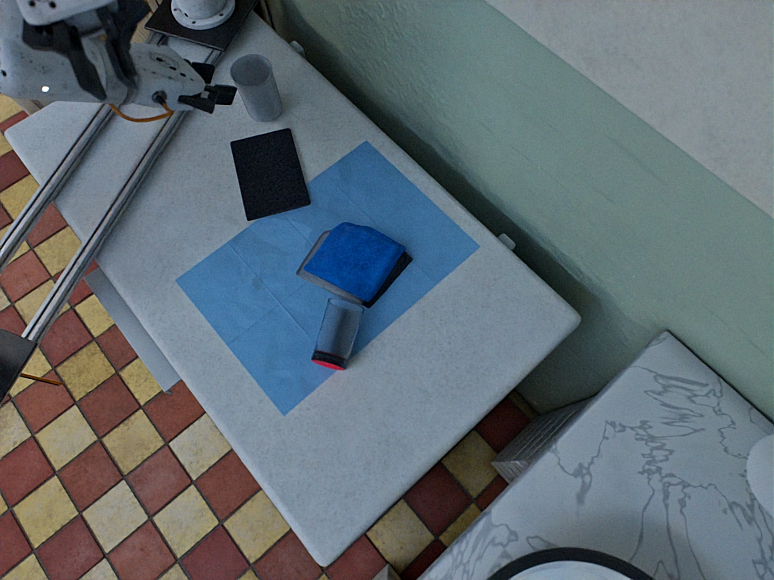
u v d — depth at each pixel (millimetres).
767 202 481
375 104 1009
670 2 430
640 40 474
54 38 467
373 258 760
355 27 872
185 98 675
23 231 794
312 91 906
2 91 532
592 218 705
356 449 681
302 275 768
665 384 701
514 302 757
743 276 562
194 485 1460
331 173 842
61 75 547
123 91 614
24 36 467
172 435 1510
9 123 1935
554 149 672
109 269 781
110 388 1562
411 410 700
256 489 1454
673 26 441
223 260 785
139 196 828
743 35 402
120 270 780
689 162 519
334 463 675
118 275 777
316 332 741
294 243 795
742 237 529
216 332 742
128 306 781
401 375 718
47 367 1588
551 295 761
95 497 1449
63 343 1616
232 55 938
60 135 874
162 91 655
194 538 1408
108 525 1421
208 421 1525
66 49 463
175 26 929
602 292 808
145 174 836
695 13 420
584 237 749
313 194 827
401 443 684
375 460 676
